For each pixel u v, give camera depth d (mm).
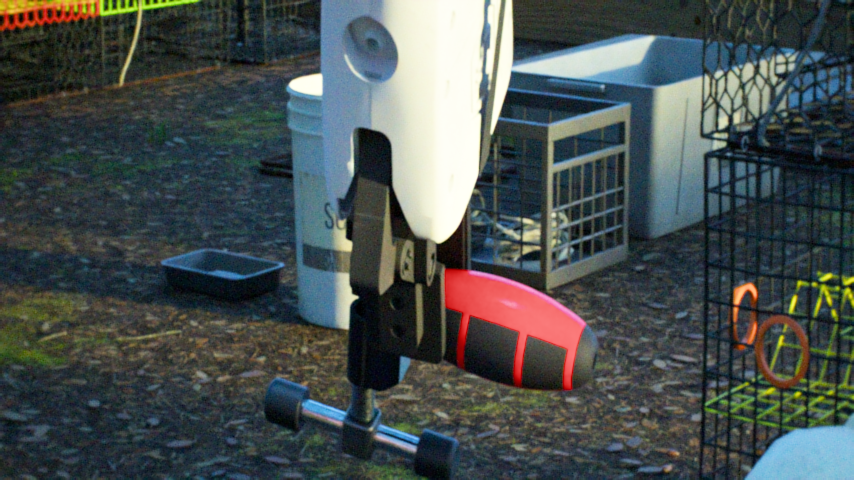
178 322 4148
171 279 4399
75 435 3484
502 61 819
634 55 5451
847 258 4683
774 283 4468
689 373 3841
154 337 4045
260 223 4978
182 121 6255
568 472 3326
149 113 6381
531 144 4976
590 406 3650
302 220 4121
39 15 7204
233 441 3444
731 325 2665
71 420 3559
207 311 4227
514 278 4441
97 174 5510
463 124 769
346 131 756
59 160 5684
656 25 7606
